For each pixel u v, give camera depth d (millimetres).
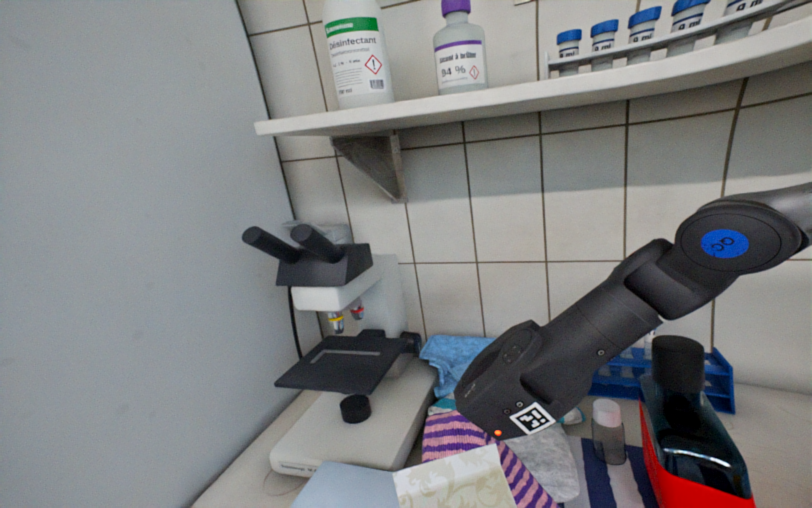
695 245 342
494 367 411
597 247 700
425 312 840
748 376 705
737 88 585
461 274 788
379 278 645
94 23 515
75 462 483
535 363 390
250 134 714
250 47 759
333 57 576
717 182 623
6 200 429
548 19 615
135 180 524
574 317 399
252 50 760
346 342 657
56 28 486
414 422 611
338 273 516
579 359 388
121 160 511
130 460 526
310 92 754
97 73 504
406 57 687
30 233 439
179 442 577
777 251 315
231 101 677
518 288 765
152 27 570
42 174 450
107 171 497
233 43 691
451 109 464
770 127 590
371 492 452
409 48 681
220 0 679
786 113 583
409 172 750
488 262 765
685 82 475
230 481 600
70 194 465
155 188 547
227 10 689
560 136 660
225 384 645
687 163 624
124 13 545
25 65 459
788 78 574
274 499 559
